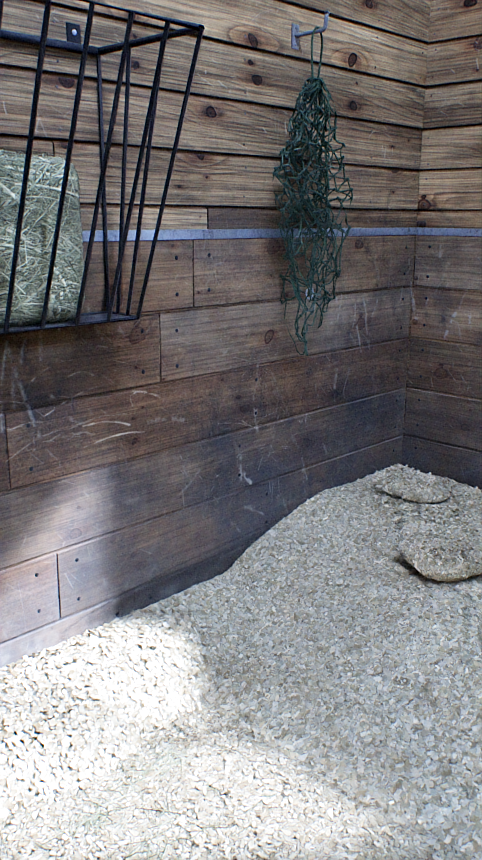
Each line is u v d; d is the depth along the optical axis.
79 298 1.722
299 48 2.277
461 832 1.586
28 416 1.858
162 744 1.859
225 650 2.181
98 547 2.088
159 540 2.245
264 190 2.286
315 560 2.453
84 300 1.908
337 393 2.726
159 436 2.169
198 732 1.906
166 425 2.180
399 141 2.713
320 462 2.738
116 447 2.067
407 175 2.785
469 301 2.788
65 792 1.698
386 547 2.449
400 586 2.267
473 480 2.911
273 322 2.417
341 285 2.626
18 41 1.670
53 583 2.003
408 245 2.866
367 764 1.754
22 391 1.833
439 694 1.889
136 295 2.018
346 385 2.755
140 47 1.890
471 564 2.259
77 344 1.918
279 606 2.312
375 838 1.586
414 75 2.701
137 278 2.010
